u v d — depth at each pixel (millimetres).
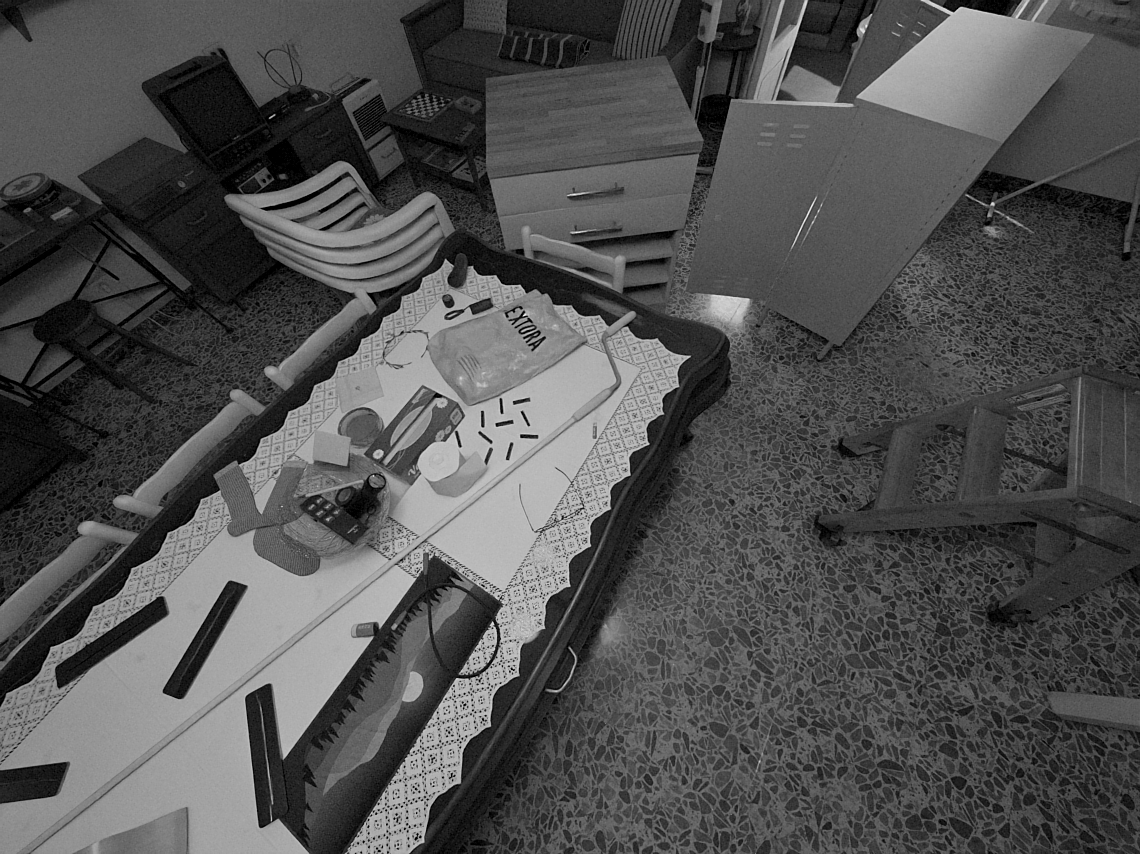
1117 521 975
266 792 760
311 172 2431
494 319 1190
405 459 990
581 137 1475
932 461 1795
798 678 1462
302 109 2345
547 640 854
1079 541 1121
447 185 2967
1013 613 1465
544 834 1314
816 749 1368
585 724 1441
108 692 862
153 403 2221
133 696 855
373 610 903
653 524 1747
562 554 933
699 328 1206
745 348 2137
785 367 2067
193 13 2049
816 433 1891
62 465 2076
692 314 2265
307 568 950
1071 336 2043
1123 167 2249
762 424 1930
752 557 1660
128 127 2034
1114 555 1033
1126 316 2076
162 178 1925
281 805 749
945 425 1437
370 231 1386
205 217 2079
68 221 1723
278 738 799
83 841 751
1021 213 2461
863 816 1285
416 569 938
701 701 1450
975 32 1436
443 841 739
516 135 1508
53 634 924
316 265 1368
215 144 2022
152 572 973
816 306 1873
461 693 819
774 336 2160
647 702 1458
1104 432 1027
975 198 2546
